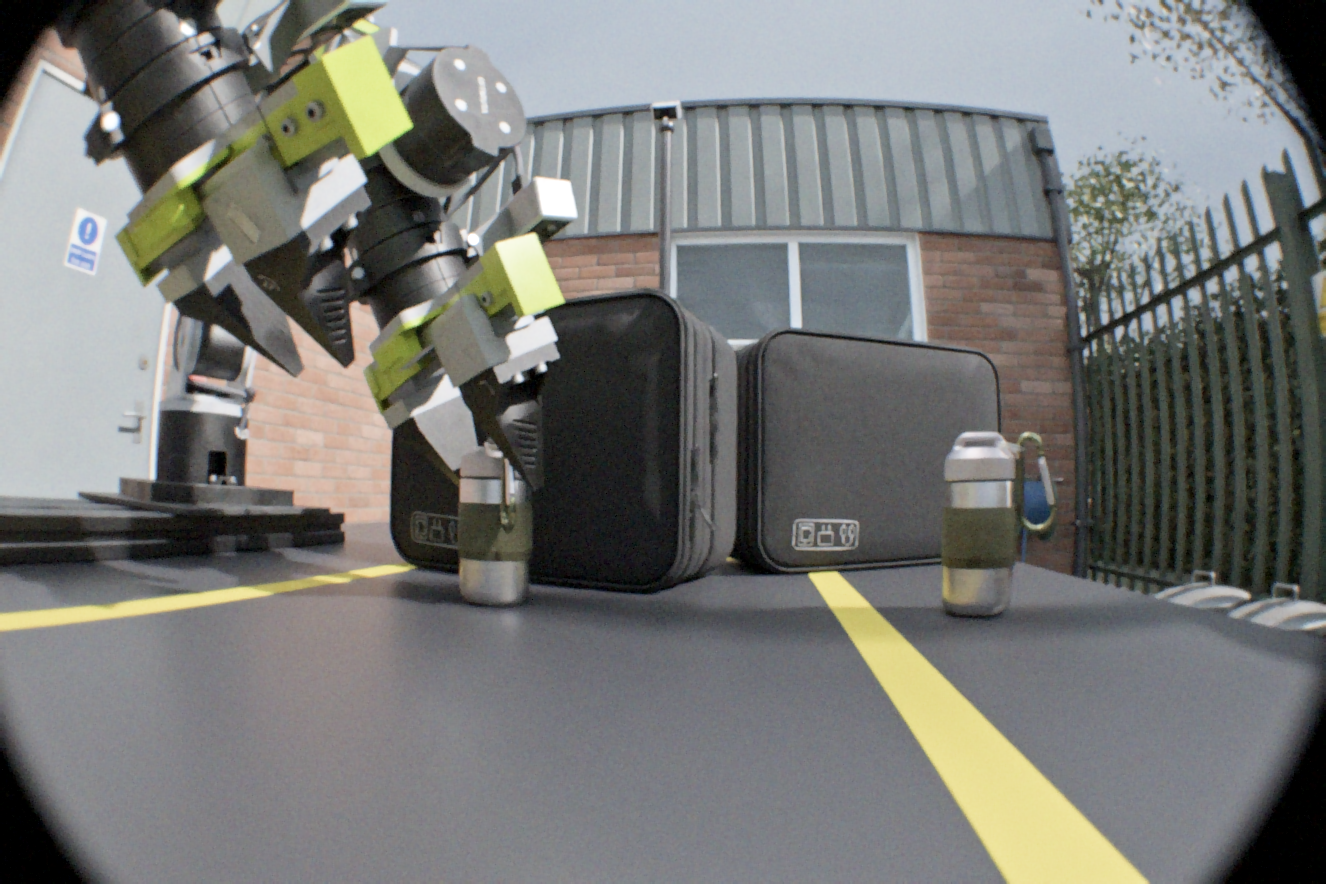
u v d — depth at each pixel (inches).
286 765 4.31
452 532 17.45
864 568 19.19
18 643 4.80
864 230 138.96
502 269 10.11
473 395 11.53
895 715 6.30
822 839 3.80
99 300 61.71
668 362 15.41
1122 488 109.56
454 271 12.35
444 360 11.59
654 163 149.45
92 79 5.14
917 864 3.27
